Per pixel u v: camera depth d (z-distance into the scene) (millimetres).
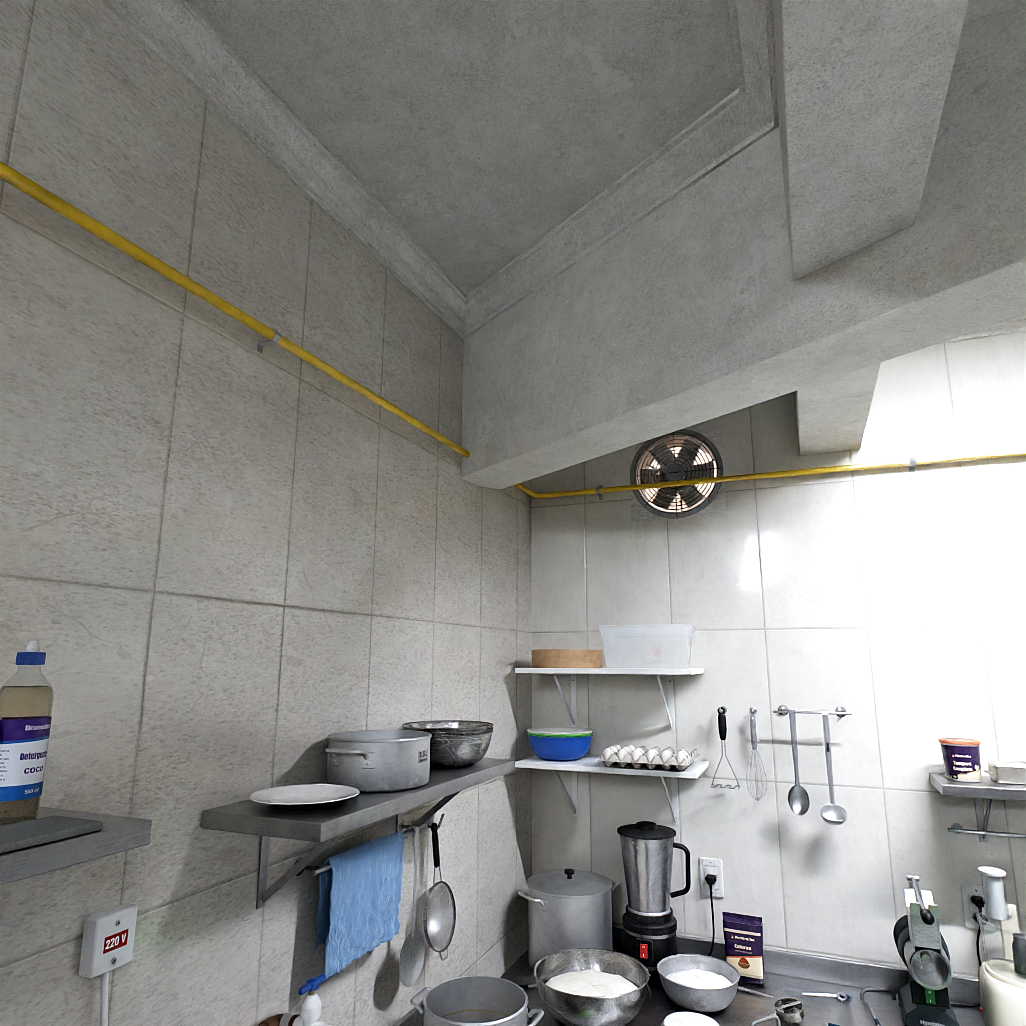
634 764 2277
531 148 1641
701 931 2385
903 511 2392
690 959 2190
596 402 1820
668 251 1675
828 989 2148
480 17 1308
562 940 2223
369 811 1278
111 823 886
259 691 1405
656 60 1400
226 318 1398
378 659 1802
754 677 2472
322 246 1712
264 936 1368
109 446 1137
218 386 1365
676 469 2702
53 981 992
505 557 2629
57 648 1033
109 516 1127
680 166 1636
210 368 1349
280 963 1402
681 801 2487
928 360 2452
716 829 2427
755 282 1459
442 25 1325
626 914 2295
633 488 2727
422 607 2030
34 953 971
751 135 1500
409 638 1950
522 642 2722
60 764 1024
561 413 1933
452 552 2231
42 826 821
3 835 778
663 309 1665
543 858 2633
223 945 1274
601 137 1606
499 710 2475
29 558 1005
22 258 1028
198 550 1289
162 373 1244
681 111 1530
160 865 1166
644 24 1321
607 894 2307
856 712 2332
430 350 2195
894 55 869
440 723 1941
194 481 1292
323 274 1707
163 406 1241
